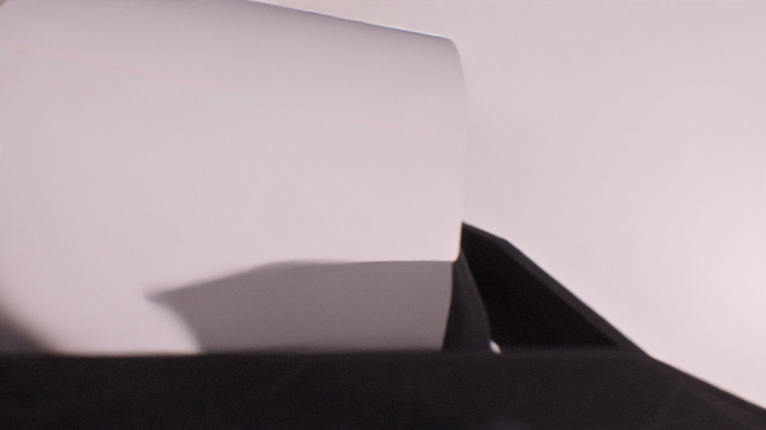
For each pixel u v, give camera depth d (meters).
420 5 0.187
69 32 0.087
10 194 0.081
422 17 0.187
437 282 0.087
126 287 0.084
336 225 0.086
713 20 0.196
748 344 0.203
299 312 0.086
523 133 0.192
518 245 0.194
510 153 0.192
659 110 0.196
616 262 0.197
